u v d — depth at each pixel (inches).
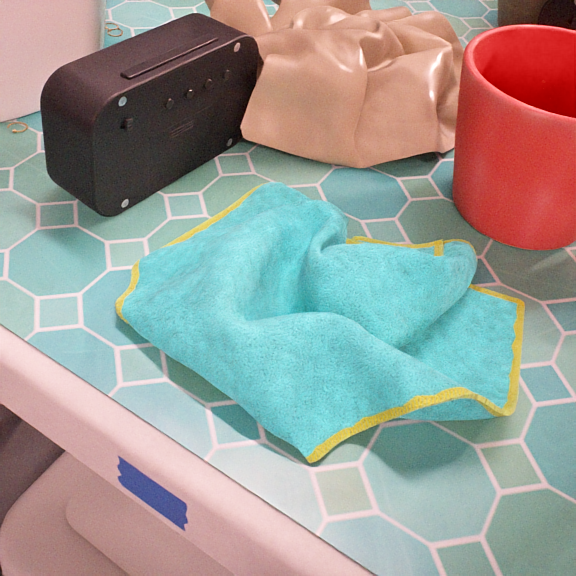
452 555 11.04
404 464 12.19
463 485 11.95
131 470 12.49
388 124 18.79
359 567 10.86
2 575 25.08
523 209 15.71
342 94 18.04
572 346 14.43
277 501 11.56
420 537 11.23
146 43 16.70
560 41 17.10
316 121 18.54
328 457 12.22
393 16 22.79
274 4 26.39
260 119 18.64
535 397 13.42
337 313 13.21
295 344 12.43
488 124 15.09
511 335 14.44
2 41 17.95
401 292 13.52
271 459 12.13
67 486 26.08
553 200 15.31
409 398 11.75
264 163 18.69
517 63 17.40
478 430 12.79
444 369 13.69
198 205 17.22
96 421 12.63
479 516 11.55
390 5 26.89
